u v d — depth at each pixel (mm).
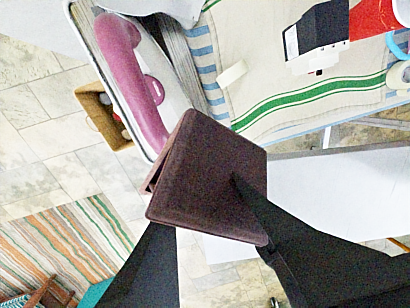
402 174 444
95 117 973
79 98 911
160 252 96
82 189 1275
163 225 106
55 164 1187
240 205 108
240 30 285
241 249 477
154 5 248
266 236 110
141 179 1298
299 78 323
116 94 316
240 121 339
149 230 99
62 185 1247
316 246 52
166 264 97
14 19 395
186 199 89
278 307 1918
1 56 944
